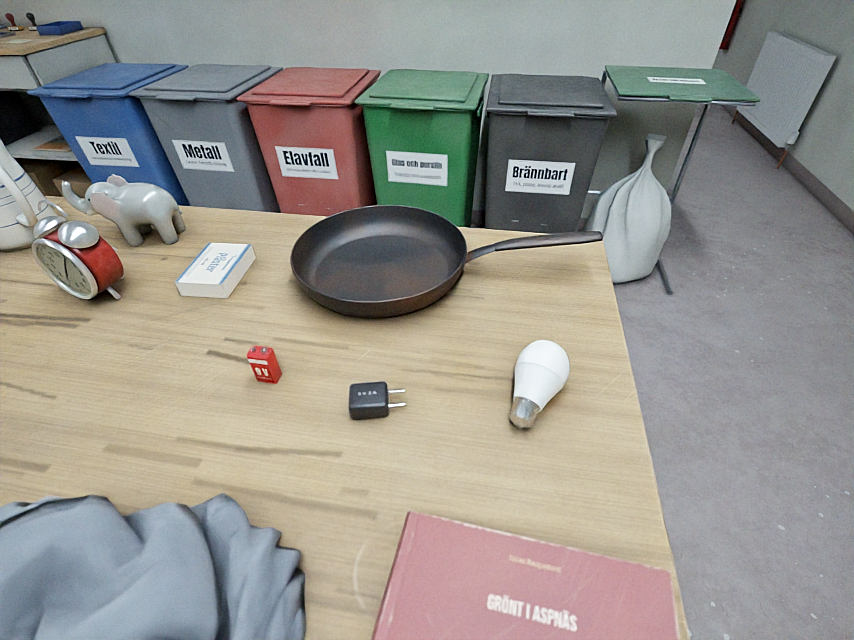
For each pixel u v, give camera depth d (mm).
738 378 1679
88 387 517
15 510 356
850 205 2485
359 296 633
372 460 444
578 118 1546
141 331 588
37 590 304
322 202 1964
